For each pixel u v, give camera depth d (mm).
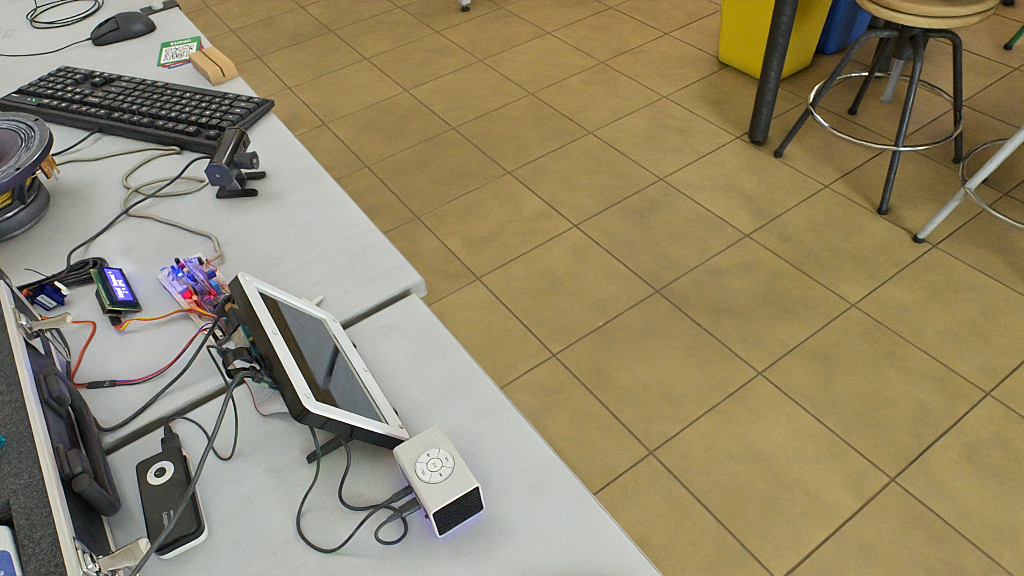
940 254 1750
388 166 2198
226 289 767
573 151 2179
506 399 647
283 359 545
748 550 1269
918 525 1276
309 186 905
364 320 731
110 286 761
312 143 2323
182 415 678
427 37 2806
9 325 626
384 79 2591
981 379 1484
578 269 1810
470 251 1890
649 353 1600
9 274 826
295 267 797
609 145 2191
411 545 555
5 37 1310
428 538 558
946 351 1542
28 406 561
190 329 741
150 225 872
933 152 2040
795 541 1272
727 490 1351
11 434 547
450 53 2696
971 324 1589
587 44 2663
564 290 1760
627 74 2484
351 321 741
